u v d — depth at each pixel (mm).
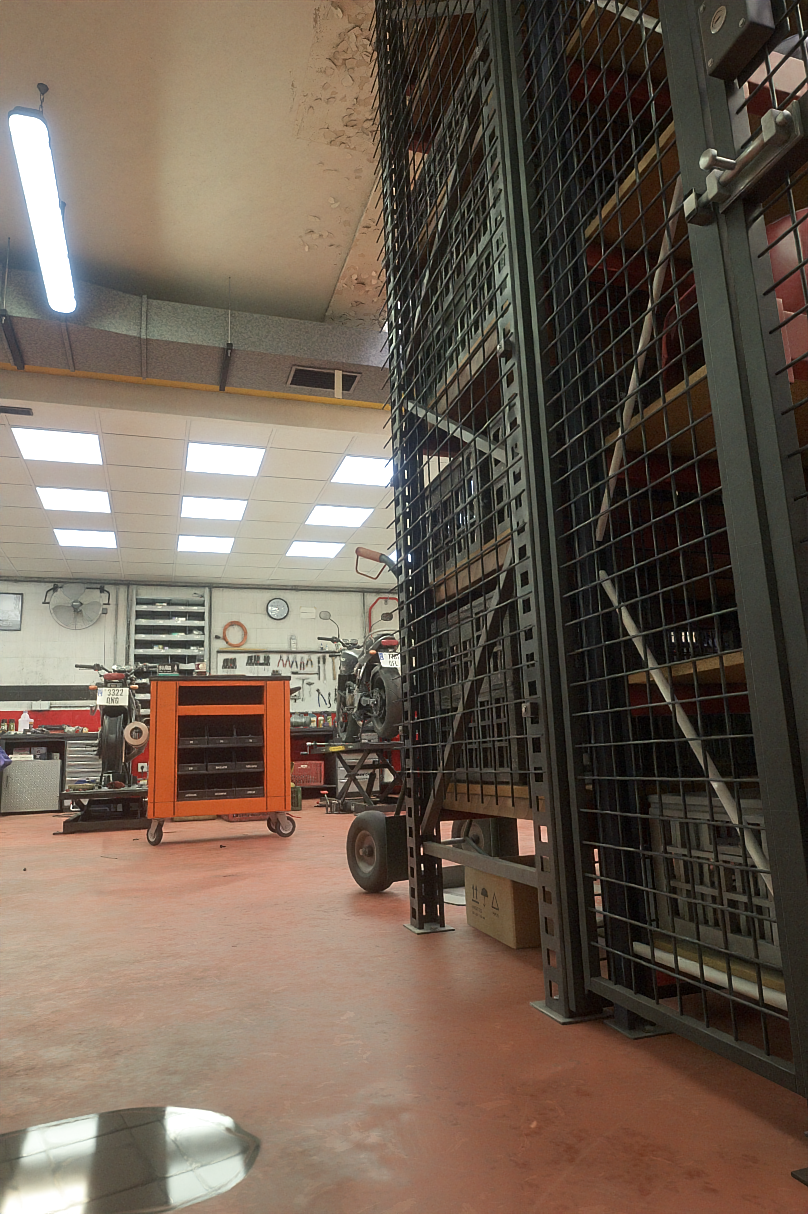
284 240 4250
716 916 1114
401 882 2675
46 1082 1050
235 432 5521
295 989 1446
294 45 3093
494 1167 789
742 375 889
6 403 4950
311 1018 1277
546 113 1480
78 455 5793
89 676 9292
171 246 4262
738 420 886
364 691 7306
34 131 2913
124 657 9459
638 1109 905
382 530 7995
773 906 982
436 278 2018
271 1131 886
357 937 1858
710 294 937
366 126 3505
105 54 3098
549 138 1469
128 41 3046
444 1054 1099
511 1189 747
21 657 9105
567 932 1224
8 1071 1093
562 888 1243
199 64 3160
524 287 1449
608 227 1401
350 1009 1316
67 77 3194
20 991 1498
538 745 1622
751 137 897
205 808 4367
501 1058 1076
